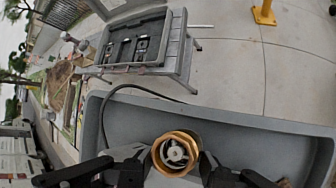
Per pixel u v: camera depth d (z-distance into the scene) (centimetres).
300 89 47.1
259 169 10.4
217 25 90.0
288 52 53.9
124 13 67.5
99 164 6.8
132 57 61.2
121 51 69.8
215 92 86.2
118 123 23.7
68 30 327.4
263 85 66.7
